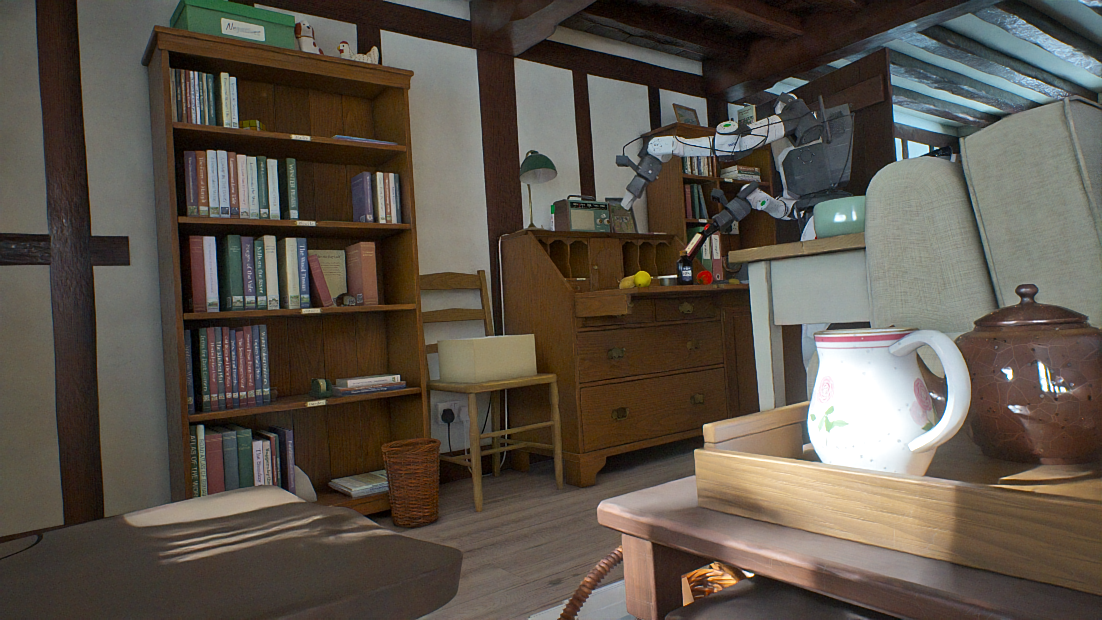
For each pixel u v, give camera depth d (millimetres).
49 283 2180
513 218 3244
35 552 770
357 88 2704
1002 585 303
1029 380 455
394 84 2575
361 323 2755
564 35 3496
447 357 2695
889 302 971
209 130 2194
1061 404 446
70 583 679
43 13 2203
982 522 319
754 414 487
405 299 2659
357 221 2633
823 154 2657
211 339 2206
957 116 5421
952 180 918
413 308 2583
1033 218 844
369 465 2744
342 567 666
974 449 527
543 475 3001
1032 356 458
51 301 2179
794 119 2495
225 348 2229
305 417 2605
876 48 3993
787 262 1356
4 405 2098
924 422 416
